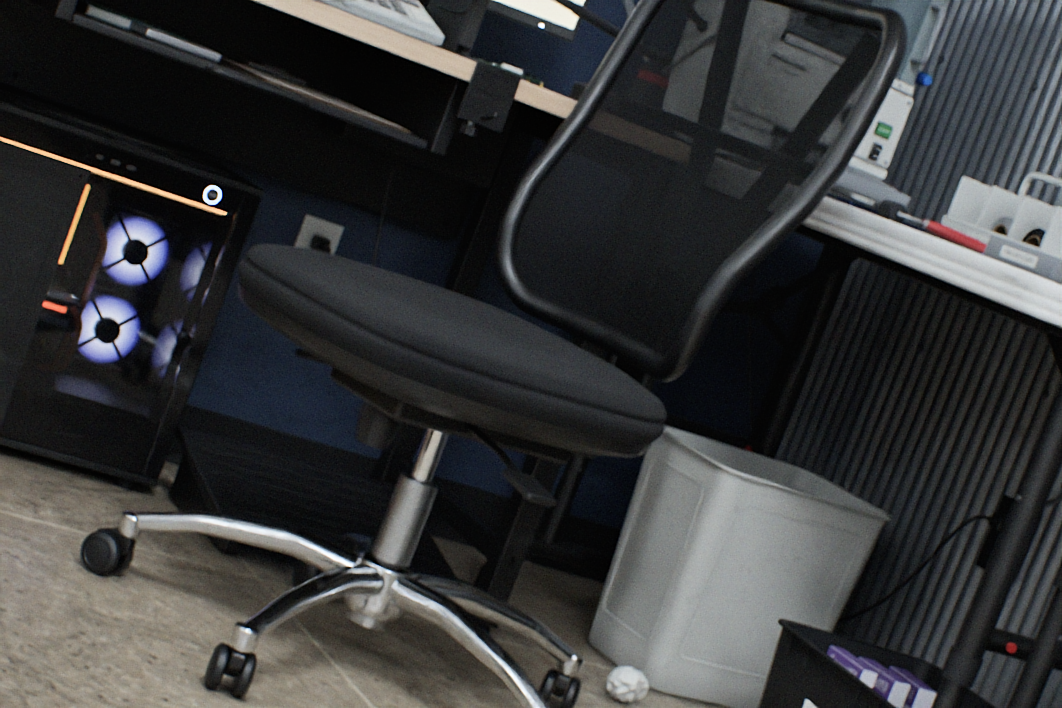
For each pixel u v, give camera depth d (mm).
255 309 2782
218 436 3520
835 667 3108
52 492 3253
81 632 2649
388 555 2877
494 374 2599
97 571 2913
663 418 2799
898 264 2967
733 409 4184
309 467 3575
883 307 3980
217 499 3309
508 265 3102
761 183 2922
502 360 2614
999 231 3369
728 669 3500
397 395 2620
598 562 3778
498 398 2608
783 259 4147
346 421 3876
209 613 2944
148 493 3478
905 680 3255
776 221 2777
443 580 2942
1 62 3447
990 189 3479
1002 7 3922
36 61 3468
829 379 4055
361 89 3489
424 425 2767
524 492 2637
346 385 2832
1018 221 3304
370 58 3493
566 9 3472
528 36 3835
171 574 3062
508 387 2611
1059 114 3706
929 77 3617
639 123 3123
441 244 3866
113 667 2566
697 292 2838
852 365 4016
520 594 3784
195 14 3552
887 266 2986
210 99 3596
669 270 3010
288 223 3745
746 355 4166
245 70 3185
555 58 3865
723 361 4149
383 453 3840
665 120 3105
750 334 3865
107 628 2705
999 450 3603
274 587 3207
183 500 3438
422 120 3254
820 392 4070
